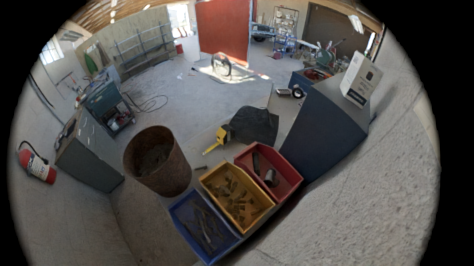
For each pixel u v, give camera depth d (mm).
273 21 3766
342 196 127
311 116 239
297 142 325
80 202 747
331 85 206
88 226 701
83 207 760
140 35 1971
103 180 1125
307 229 151
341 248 64
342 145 207
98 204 1029
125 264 839
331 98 178
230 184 409
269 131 509
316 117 230
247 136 498
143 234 1151
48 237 214
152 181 283
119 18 2723
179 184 371
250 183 363
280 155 377
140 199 1316
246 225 365
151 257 1049
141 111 1963
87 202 856
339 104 172
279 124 528
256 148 468
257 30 3027
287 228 227
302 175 382
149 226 1191
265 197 334
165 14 1769
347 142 192
